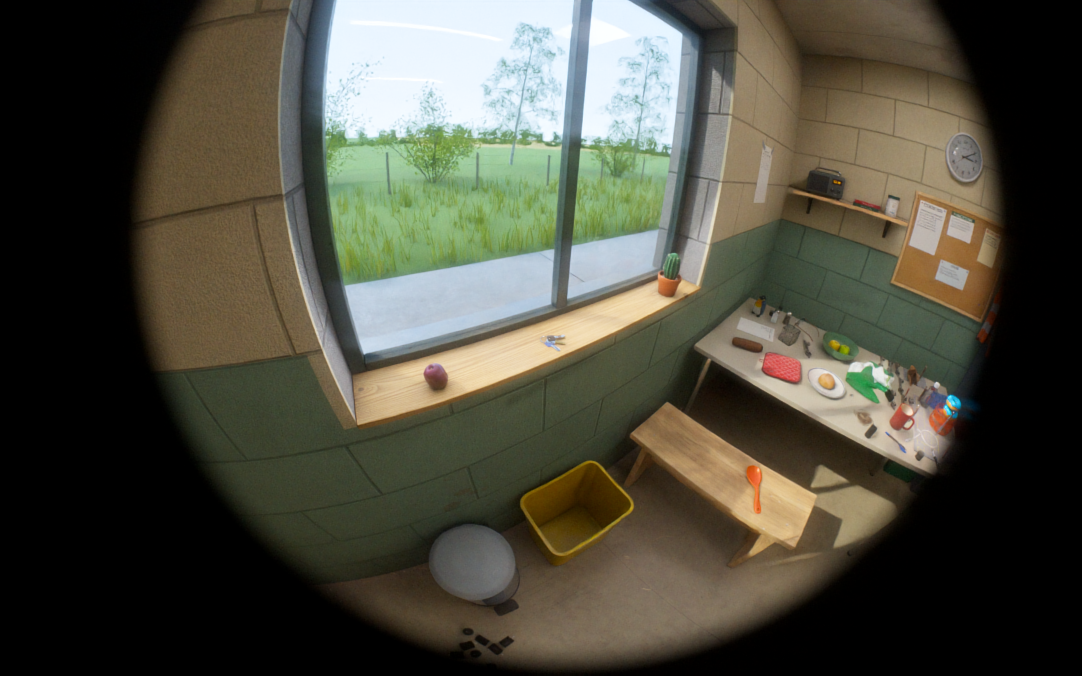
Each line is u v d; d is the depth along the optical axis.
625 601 0.571
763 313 1.504
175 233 0.165
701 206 1.062
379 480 0.460
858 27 0.824
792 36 1.237
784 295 1.834
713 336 1.295
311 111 0.354
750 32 0.866
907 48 0.698
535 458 0.797
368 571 0.481
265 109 0.226
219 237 0.219
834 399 0.804
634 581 0.662
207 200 0.197
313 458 0.352
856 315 1.378
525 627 0.448
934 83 0.712
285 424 0.312
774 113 1.210
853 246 1.394
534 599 0.581
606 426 1.022
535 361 0.655
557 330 0.782
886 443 0.508
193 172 0.174
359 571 0.455
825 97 1.394
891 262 1.170
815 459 1.093
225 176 0.211
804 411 0.799
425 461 0.530
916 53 0.675
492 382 0.575
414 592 0.499
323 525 0.367
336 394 0.374
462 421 0.566
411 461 0.505
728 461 0.881
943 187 0.815
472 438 0.600
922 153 0.911
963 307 0.684
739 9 0.780
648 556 0.776
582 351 0.749
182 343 0.177
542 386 0.694
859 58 1.114
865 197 1.294
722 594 0.518
